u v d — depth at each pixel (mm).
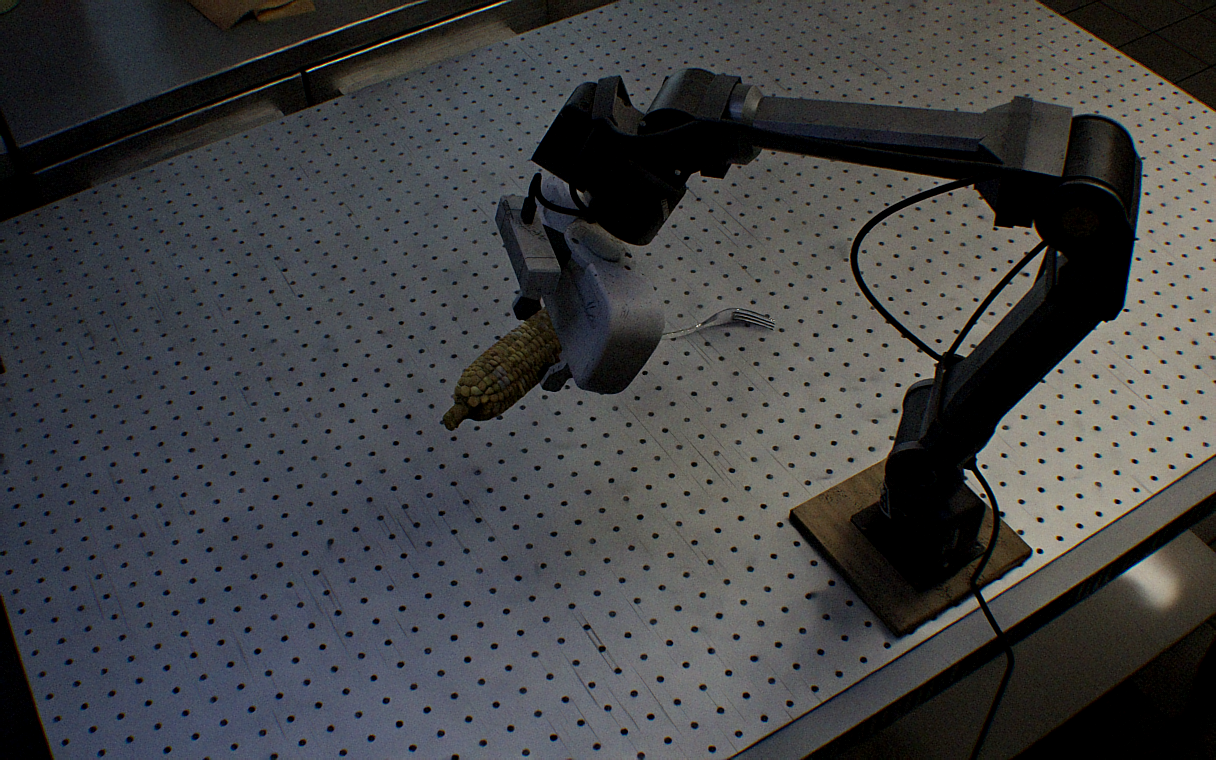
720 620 1067
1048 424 1205
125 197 1516
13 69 1713
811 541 1118
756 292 1352
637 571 1106
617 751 985
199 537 1148
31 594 1107
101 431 1248
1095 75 1626
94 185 1663
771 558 1110
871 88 1616
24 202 2404
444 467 1204
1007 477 1162
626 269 976
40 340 1343
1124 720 1918
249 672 1046
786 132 844
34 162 1603
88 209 1503
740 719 1001
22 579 1119
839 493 1142
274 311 1360
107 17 1800
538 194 947
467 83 1656
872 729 1027
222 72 1679
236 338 1332
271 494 1181
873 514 1119
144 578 1117
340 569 1118
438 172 1522
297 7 1783
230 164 1553
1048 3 3438
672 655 1045
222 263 1420
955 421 955
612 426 1226
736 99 853
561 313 978
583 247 967
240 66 1689
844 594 1080
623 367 935
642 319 924
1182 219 1414
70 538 1151
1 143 1584
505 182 1503
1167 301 1319
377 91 1652
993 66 1645
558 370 983
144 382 1291
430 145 1562
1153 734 1898
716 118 836
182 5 1811
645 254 1402
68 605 1098
